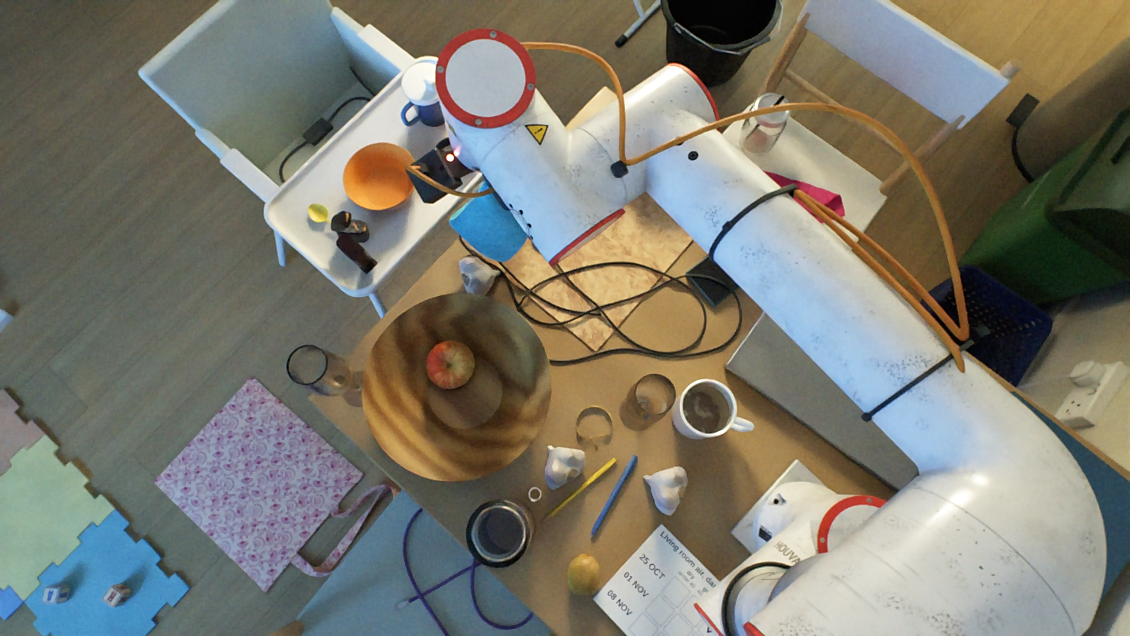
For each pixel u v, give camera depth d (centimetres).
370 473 171.0
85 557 165.5
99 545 166.2
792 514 85.8
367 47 120.0
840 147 194.1
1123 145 138.2
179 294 184.5
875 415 44.5
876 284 44.8
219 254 187.5
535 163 50.7
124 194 192.8
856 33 117.8
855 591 36.9
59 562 165.2
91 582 163.9
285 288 184.6
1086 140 156.6
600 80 201.0
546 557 95.6
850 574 37.9
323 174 110.8
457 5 208.7
